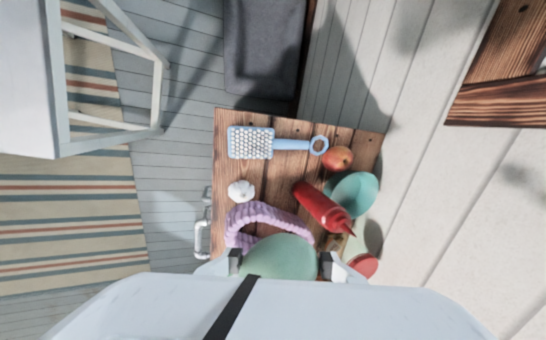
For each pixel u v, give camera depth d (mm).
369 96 531
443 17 358
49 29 287
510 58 261
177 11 823
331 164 388
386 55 481
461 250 319
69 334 69
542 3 236
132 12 782
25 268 1041
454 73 338
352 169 481
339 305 88
